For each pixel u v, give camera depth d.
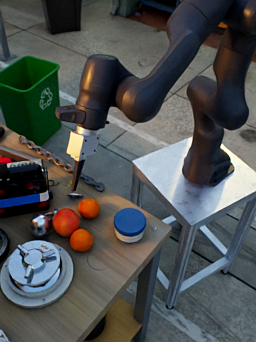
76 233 0.998
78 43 3.754
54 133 2.685
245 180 1.449
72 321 0.877
